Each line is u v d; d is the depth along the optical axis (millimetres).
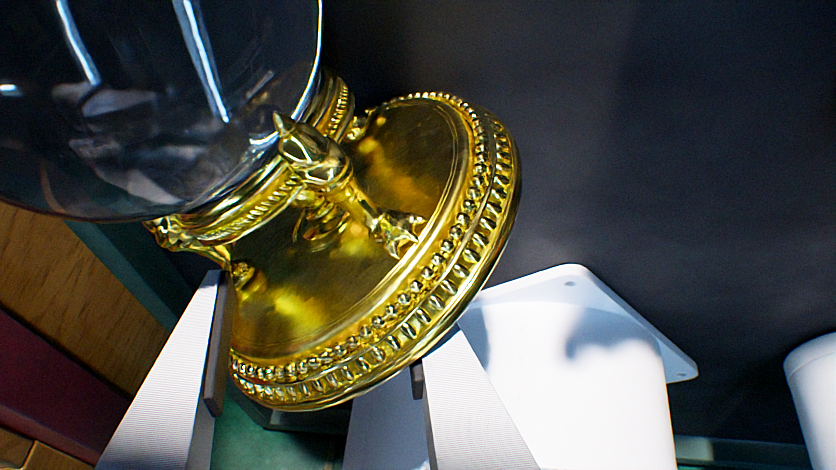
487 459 102
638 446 228
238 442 449
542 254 233
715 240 215
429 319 112
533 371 237
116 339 347
